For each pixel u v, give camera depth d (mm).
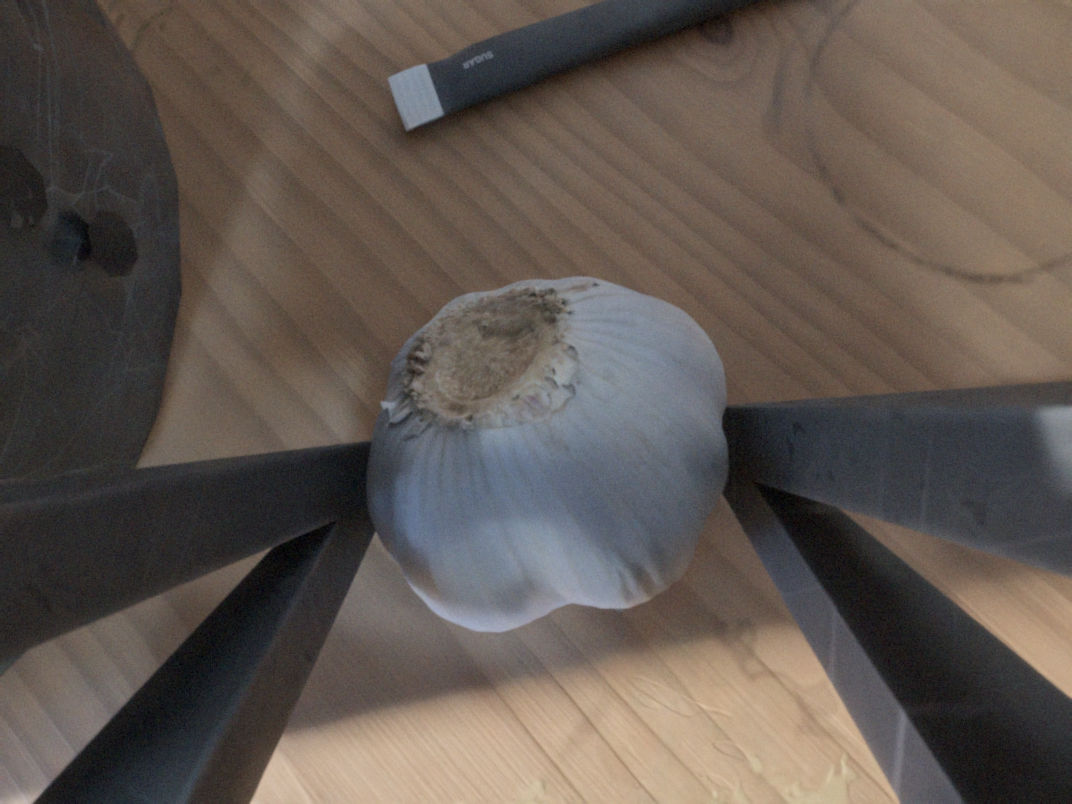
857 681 60
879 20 121
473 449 69
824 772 99
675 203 118
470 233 121
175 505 54
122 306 106
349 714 107
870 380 109
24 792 109
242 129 129
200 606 112
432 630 108
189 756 57
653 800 101
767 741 101
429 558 70
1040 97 116
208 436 118
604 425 67
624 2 119
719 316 114
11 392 86
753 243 115
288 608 71
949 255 112
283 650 69
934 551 104
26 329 87
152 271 113
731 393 111
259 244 124
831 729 100
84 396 99
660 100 122
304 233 124
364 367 118
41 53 92
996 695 53
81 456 103
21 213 84
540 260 118
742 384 111
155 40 135
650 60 124
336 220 123
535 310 76
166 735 59
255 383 119
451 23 129
